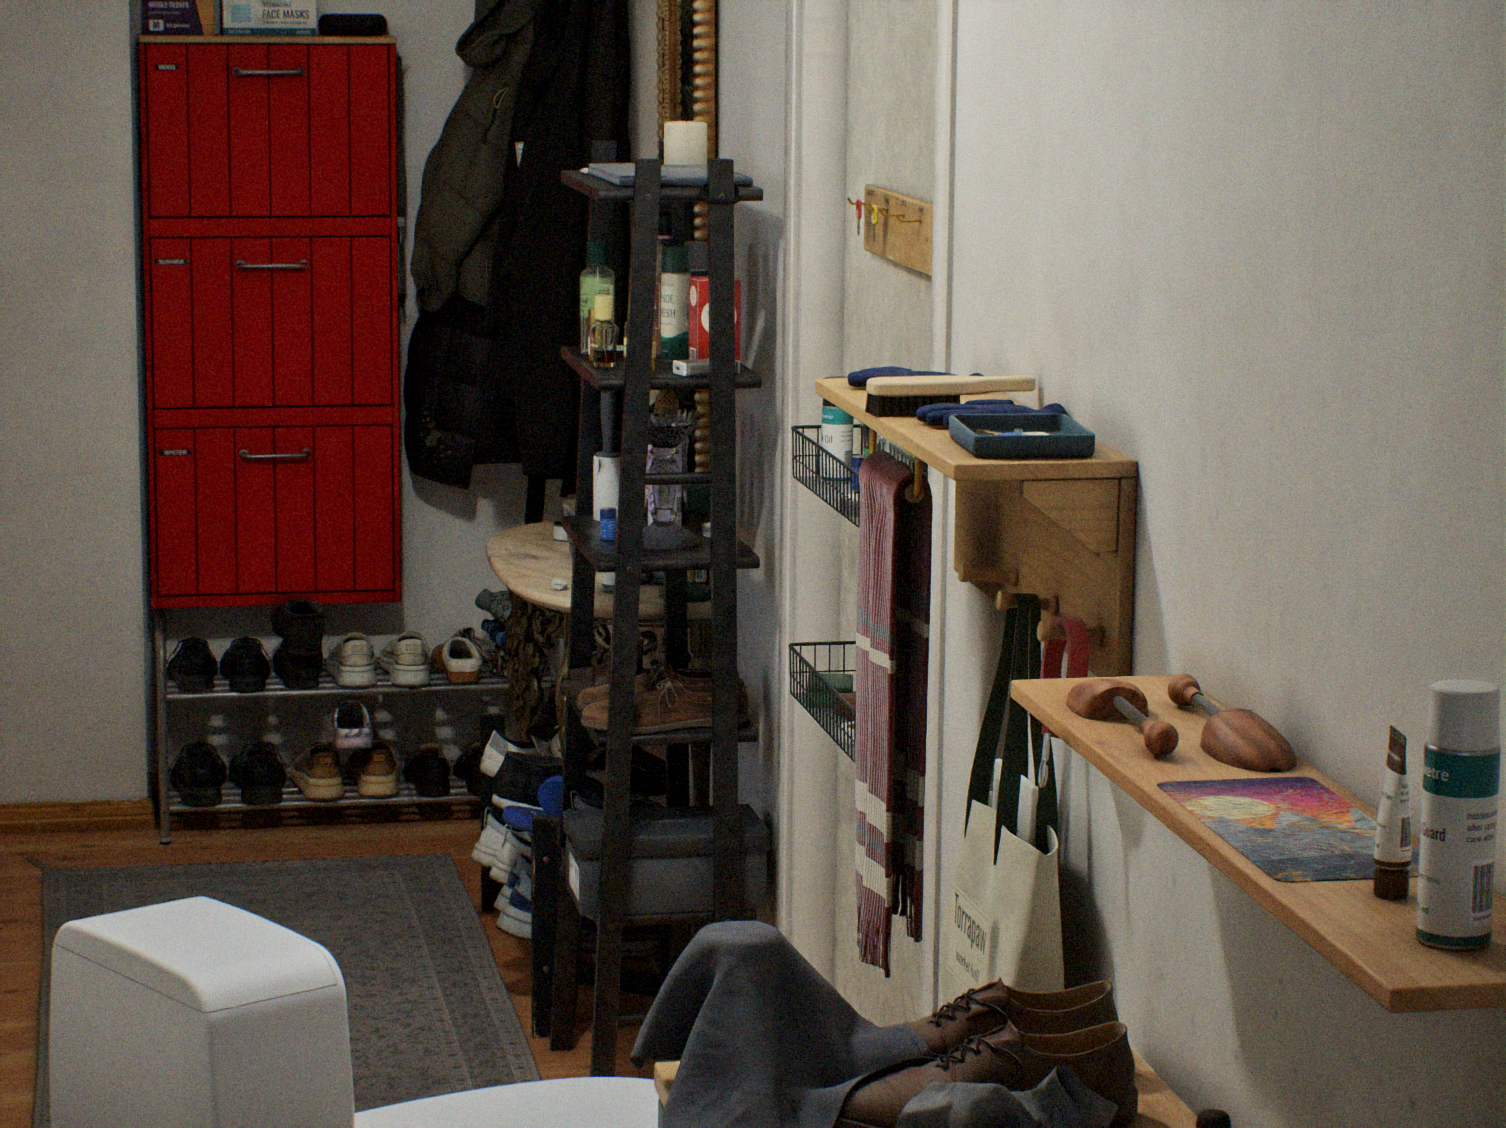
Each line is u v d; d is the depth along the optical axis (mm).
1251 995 3104
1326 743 2896
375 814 7192
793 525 5106
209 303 6959
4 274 6832
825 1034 3239
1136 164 3386
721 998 3188
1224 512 3145
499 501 7330
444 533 7320
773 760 5323
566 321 6537
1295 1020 2990
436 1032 5749
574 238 6537
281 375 7013
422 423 7113
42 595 6962
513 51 6853
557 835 5686
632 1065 5605
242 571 7071
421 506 7300
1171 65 3268
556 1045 5674
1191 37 3206
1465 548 2589
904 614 3952
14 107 6777
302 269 6982
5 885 6628
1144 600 3395
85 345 6887
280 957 3620
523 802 5926
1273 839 2677
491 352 7060
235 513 7048
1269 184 3002
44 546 6944
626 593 5098
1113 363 3479
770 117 5220
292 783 7166
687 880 5227
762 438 5347
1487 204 2532
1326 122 2859
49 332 6869
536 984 5726
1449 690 2363
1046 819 3617
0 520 6918
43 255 6840
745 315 5463
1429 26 2634
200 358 6976
